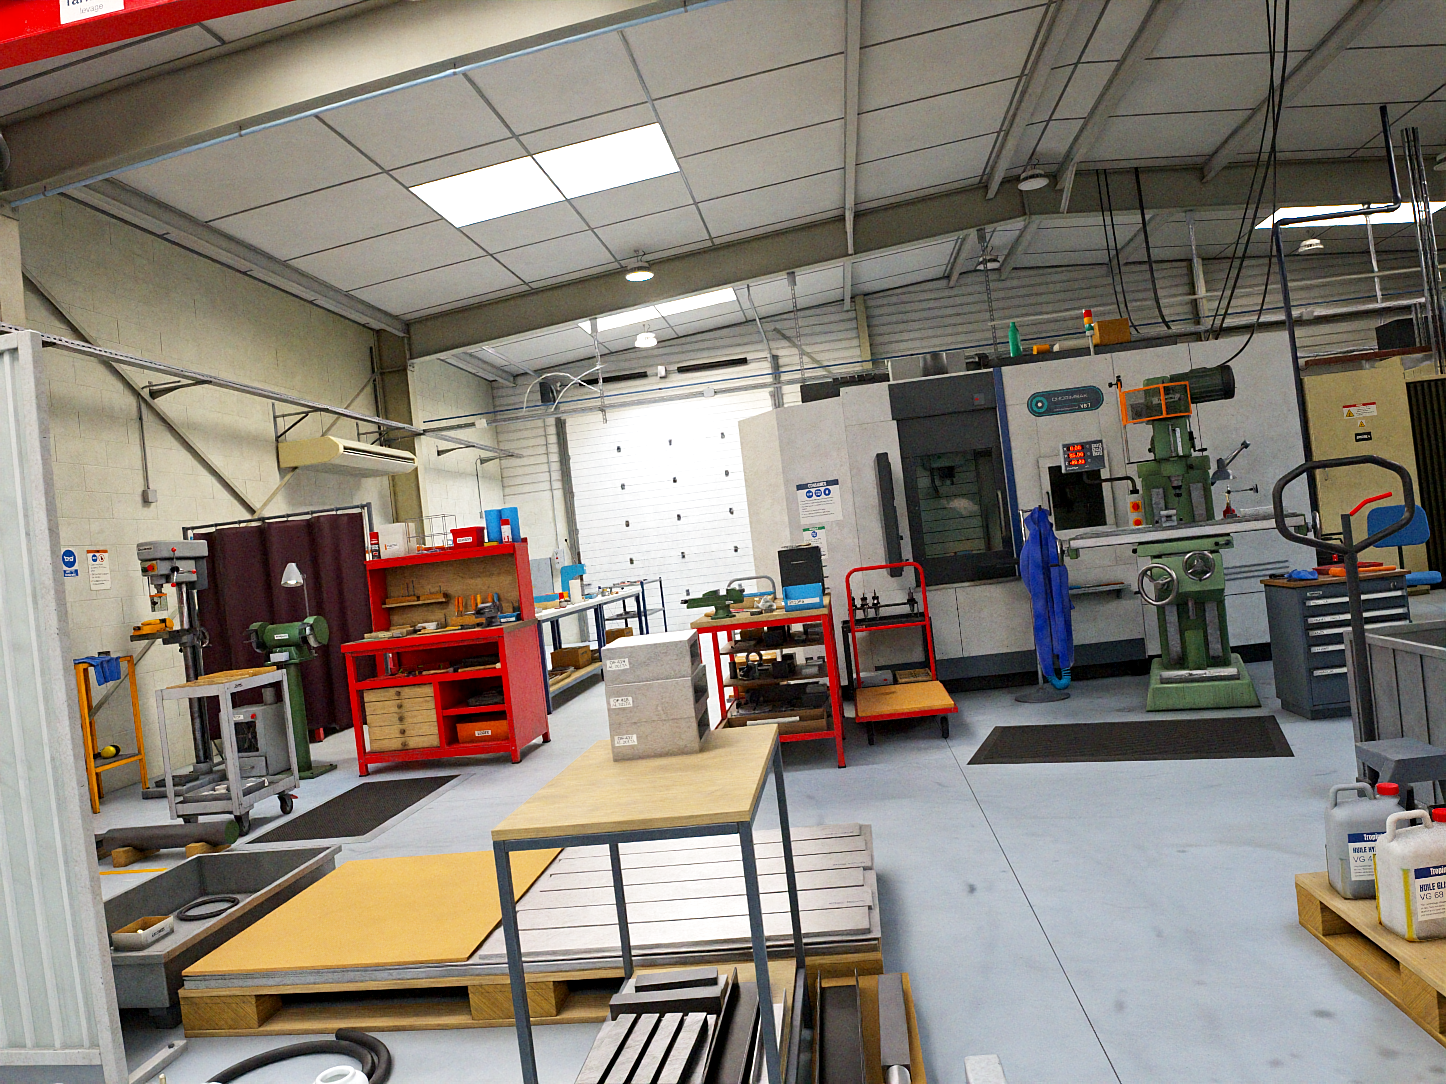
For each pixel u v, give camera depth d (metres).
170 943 3.286
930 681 6.299
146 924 3.416
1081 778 4.383
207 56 5.743
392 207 8.527
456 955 2.653
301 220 8.381
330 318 10.850
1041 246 13.889
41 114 5.918
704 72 7.287
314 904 3.223
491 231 9.570
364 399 11.463
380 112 6.881
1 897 2.423
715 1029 2.096
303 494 9.889
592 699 8.898
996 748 5.123
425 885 3.310
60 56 5.431
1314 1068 1.955
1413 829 2.208
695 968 2.460
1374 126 9.742
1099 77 8.632
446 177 8.157
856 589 7.009
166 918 3.404
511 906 1.722
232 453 8.758
